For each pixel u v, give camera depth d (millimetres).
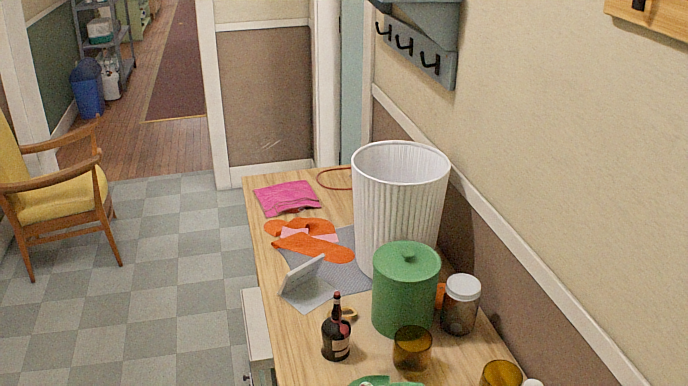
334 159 3075
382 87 1736
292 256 1371
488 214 1102
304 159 3294
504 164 1027
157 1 8476
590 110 748
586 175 779
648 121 633
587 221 790
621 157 695
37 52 3482
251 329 1713
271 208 1564
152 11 8195
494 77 1017
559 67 807
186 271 2544
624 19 623
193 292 2408
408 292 1036
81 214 2389
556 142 846
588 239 792
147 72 5553
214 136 3057
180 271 2543
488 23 1006
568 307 849
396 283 1028
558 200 862
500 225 1056
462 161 1215
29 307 2268
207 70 2847
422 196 1121
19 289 2377
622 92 674
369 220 1185
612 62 684
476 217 1180
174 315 2269
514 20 913
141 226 2889
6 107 2643
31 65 2803
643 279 676
